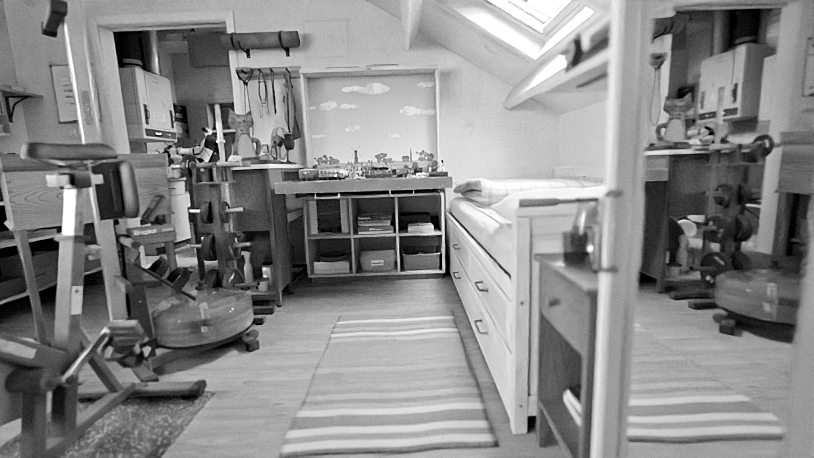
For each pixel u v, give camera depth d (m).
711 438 0.496
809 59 0.359
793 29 0.372
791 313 0.385
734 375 0.457
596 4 1.595
